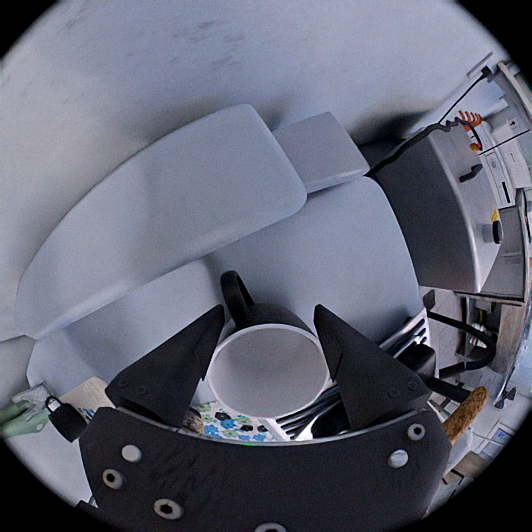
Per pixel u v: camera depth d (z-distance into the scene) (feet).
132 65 0.194
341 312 0.648
